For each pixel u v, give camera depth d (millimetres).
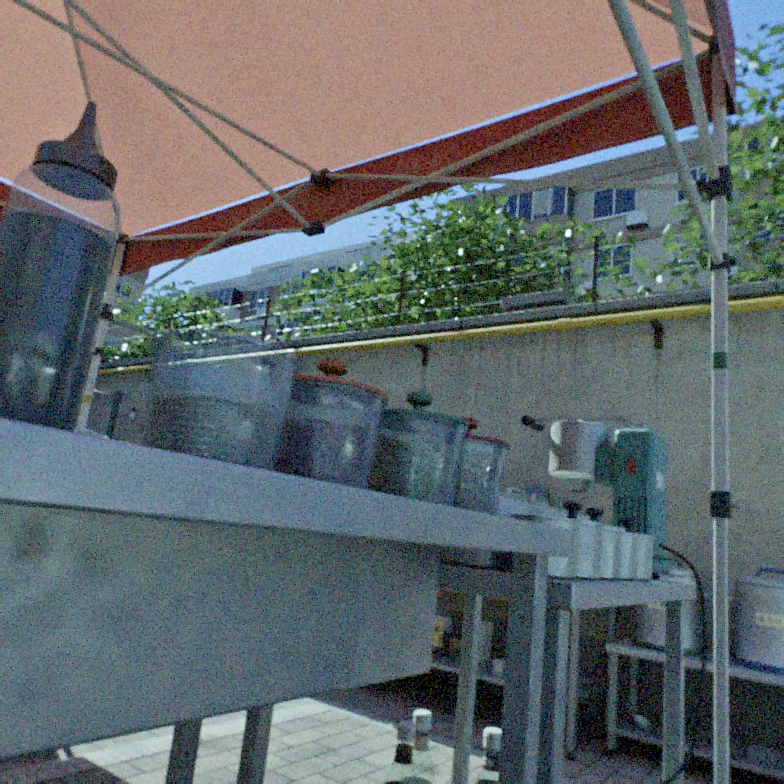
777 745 2689
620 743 2898
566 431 1382
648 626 2754
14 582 401
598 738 2937
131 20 2242
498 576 786
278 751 2311
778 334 3067
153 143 2723
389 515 438
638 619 2811
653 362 3382
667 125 1082
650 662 3043
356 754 2371
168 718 487
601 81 1929
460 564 836
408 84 2105
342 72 2134
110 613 452
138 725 467
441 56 1987
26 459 244
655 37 1771
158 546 486
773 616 2497
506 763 663
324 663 635
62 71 2543
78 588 434
